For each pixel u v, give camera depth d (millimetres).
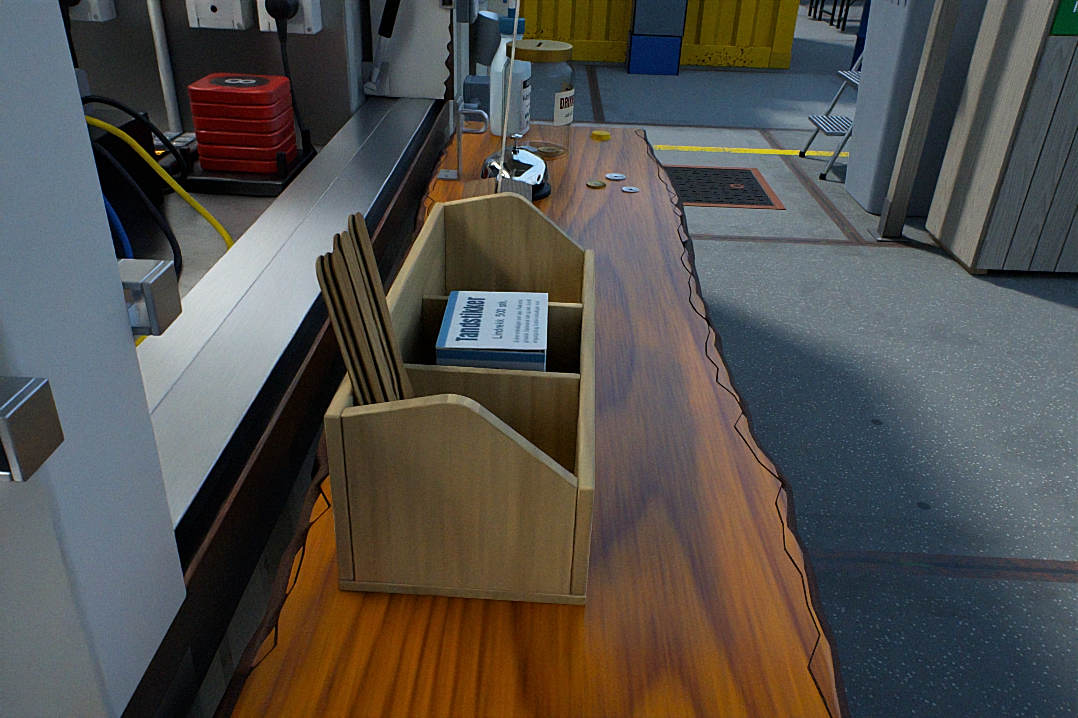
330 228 809
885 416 2403
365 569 416
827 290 3171
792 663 394
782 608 424
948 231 3519
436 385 481
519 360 486
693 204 3997
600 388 606
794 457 2207
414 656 389
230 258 740
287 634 398
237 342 603
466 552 408
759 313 2972
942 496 2088
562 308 558
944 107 3698
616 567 445
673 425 567
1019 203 3188
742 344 2759
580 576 411
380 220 869
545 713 365
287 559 444
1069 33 2915
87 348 293
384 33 1236
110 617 318
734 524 480
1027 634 1705
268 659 385
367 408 377
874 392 2519
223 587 443
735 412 585
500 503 393
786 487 514
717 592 432
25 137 256
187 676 403
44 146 265
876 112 3868
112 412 312
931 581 1824
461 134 1006
